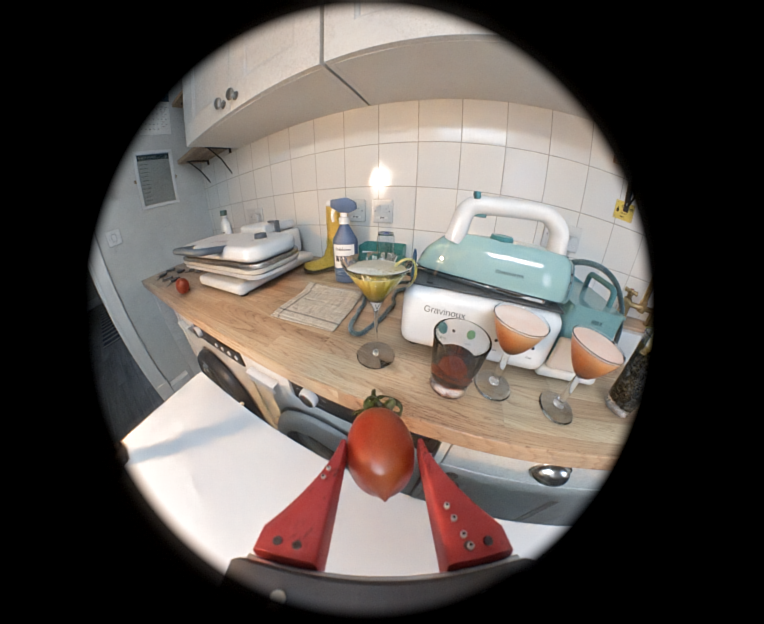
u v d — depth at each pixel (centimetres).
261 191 91.4
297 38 28.9
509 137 44.9
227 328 43.8
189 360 120.0
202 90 44.5
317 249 93.7
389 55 29.3
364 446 12.1
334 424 49.9
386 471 10.9
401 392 29.7
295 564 5.2
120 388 109.4
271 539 5.7
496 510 40.7
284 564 5.2
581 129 32.9
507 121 42.8
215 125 50.6
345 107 56.7
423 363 34.9
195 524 15.4
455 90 40.8
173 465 21.2
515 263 26.7
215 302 55.9
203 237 118.6
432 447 35.2
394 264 31.1
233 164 90.4
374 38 25.5
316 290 59.9
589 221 43.4
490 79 31.8
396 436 12.5
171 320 104.5
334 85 41.8
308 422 48.7
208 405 32.5
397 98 50.0
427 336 35.3
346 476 24.7
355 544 17.2
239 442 27.4
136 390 112.7
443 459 35.2
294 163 77.5
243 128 60.4
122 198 61.8
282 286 65.1
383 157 63.7
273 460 25.8
